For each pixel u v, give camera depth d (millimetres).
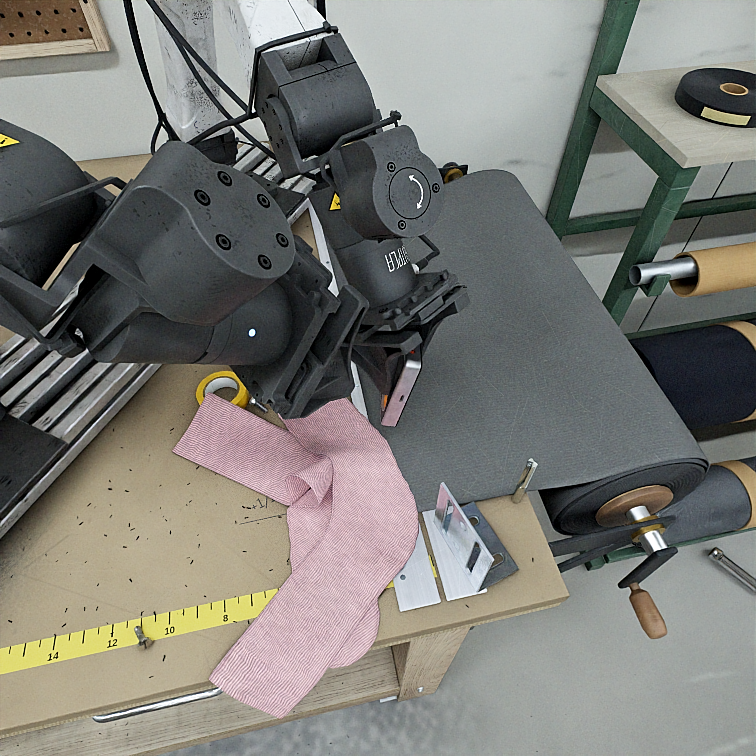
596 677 1256
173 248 221
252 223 237
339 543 529
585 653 1288
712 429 1684
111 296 253
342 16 904
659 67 1097
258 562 525
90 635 484
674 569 1413
